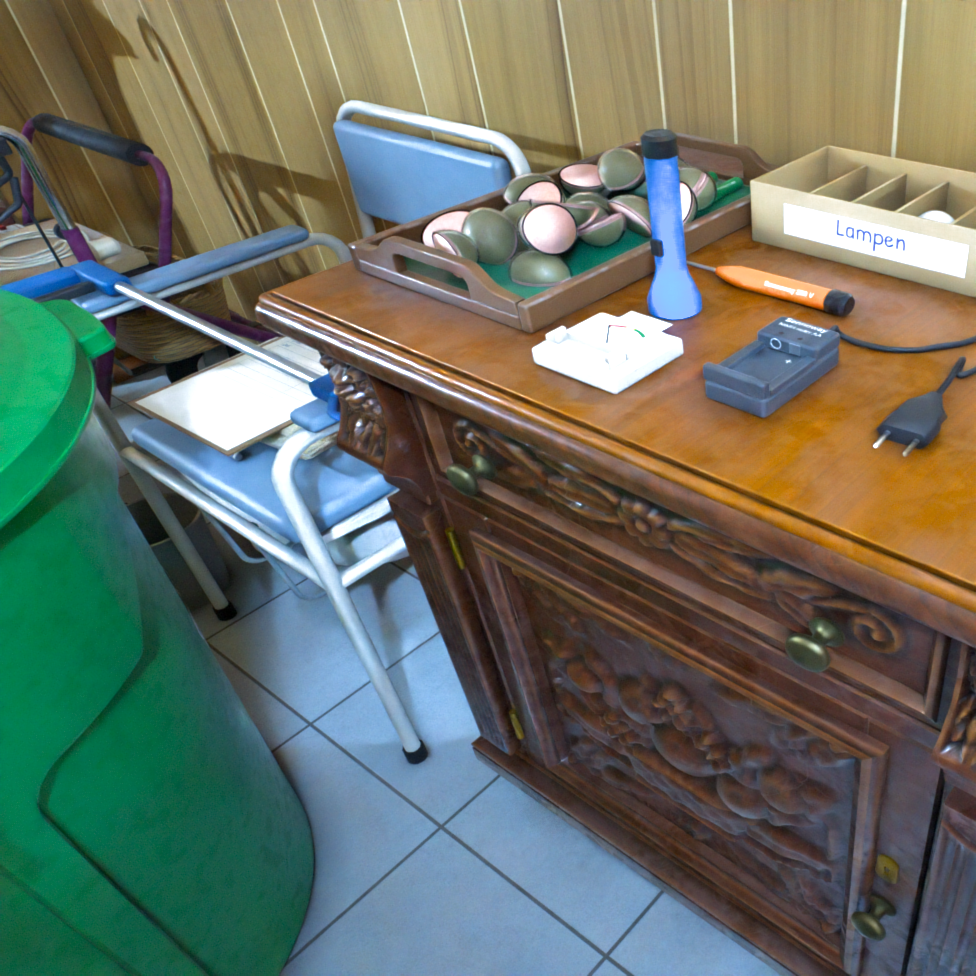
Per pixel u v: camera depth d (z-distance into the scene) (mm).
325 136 1563
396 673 1494
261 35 1506
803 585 628
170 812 884
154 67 1780
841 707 682
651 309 725
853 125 961
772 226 827
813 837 860
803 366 619
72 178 2038
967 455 567
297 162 1665
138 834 845
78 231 1406
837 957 939
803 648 601
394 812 1287
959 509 524
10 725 686
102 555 772
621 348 634
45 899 753
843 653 654
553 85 1182
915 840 728
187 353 1713
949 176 834
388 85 1383
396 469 843
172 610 934
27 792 710
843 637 618
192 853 921
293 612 1612
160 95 1831
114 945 828
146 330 1642
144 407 1214
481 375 657
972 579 477
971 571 482
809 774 794
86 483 765
